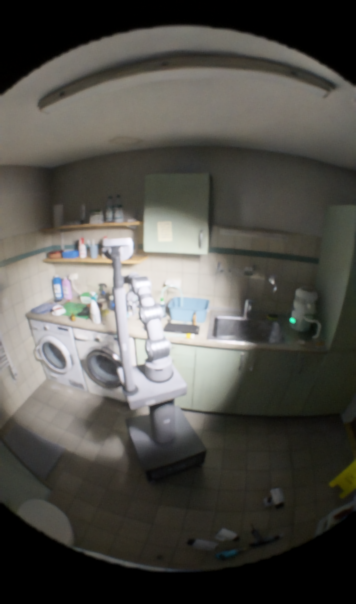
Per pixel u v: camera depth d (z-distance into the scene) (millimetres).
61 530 446
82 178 1936
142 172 1833
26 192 1689
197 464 1378
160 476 1259
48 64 210
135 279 1220
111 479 1261
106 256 884
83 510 913
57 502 900
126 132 1278
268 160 1595
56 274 2388
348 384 1544
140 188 1892
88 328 1782
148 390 1110
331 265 1541
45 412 1787
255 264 1946
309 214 1689
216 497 1155
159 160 1767
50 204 2096
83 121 955
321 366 1549
